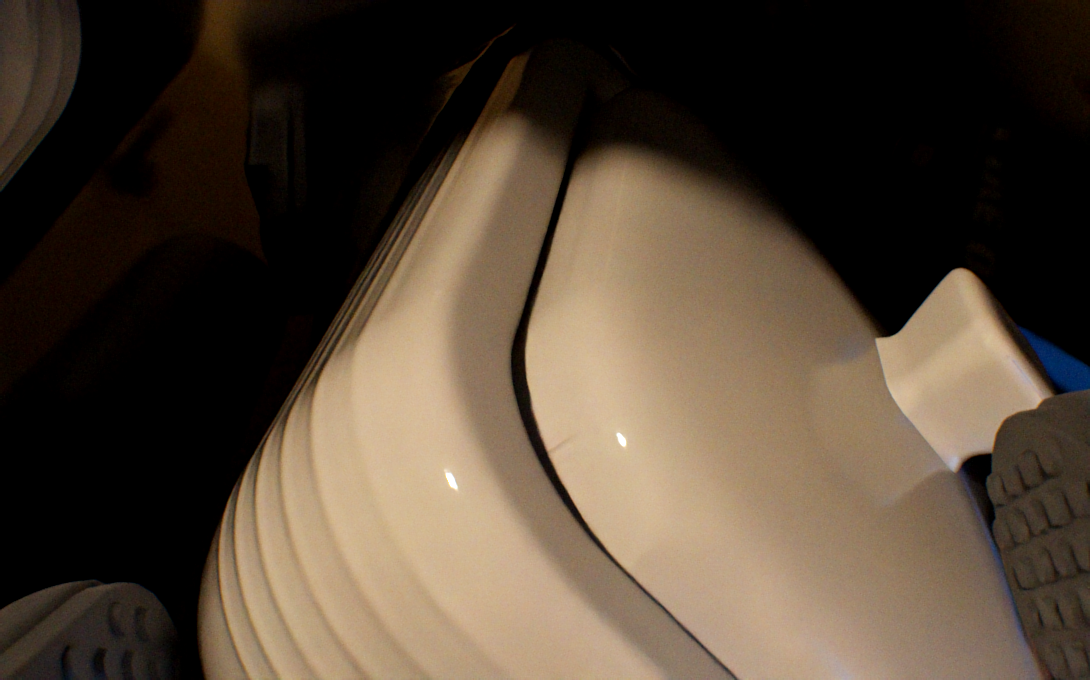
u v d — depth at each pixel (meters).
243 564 0.081
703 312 0.088
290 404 0.087
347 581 0.071
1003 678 0.095
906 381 0.106
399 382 0.070
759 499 0.078
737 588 0.076
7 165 0.114
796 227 0.122
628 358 0.078
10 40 0.103
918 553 0.093
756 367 0.087
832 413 0.093
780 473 0.082
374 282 0.089
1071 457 0.080
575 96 0.123
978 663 0.092
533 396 0.080
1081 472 0.078
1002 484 0.095
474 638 0.068
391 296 0.080
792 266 0.110
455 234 0.084
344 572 0.070
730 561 0.076
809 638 0.079
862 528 0.087
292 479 0.075
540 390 0.079
